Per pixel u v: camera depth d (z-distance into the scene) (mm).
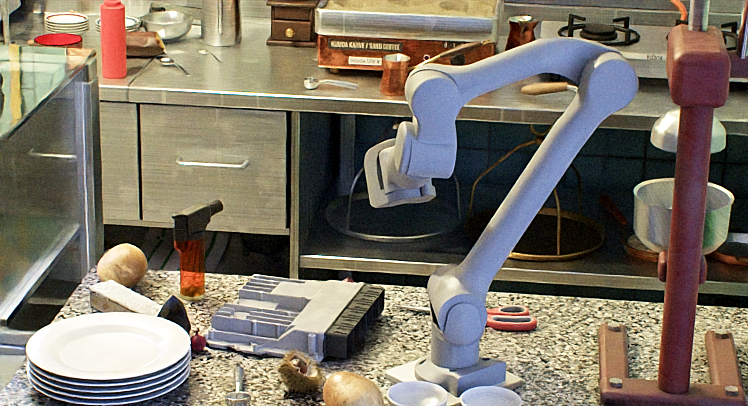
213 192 3909
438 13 3944
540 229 4152
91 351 2304
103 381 2211
